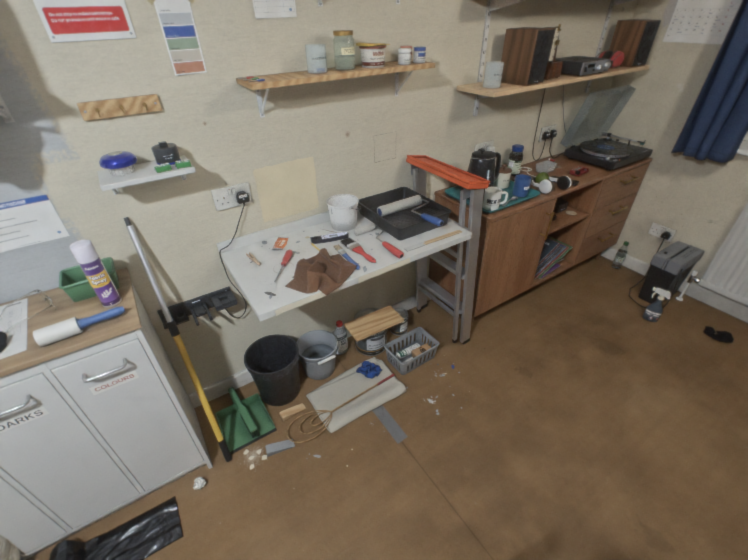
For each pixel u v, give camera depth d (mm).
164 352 1599
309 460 1691
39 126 1107
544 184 2022
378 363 2107
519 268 2223
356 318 2143
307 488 1593
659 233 2583
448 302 2148
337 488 1590
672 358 2120
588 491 1559
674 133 2333
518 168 2245
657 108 2363
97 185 1254
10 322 1173
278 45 1342
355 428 1813
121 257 1402
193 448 1555
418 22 1582
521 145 2207
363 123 1673
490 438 1757
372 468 1656
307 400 1948
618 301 2526
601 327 2331
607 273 2784
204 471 1661
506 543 1416
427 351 2057
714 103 2006
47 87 1077
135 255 1426
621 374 2038
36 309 1222
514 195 2027
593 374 2042
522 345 2224
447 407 1896
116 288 1296
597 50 2273
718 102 1998
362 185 1832
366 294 2229
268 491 1587
